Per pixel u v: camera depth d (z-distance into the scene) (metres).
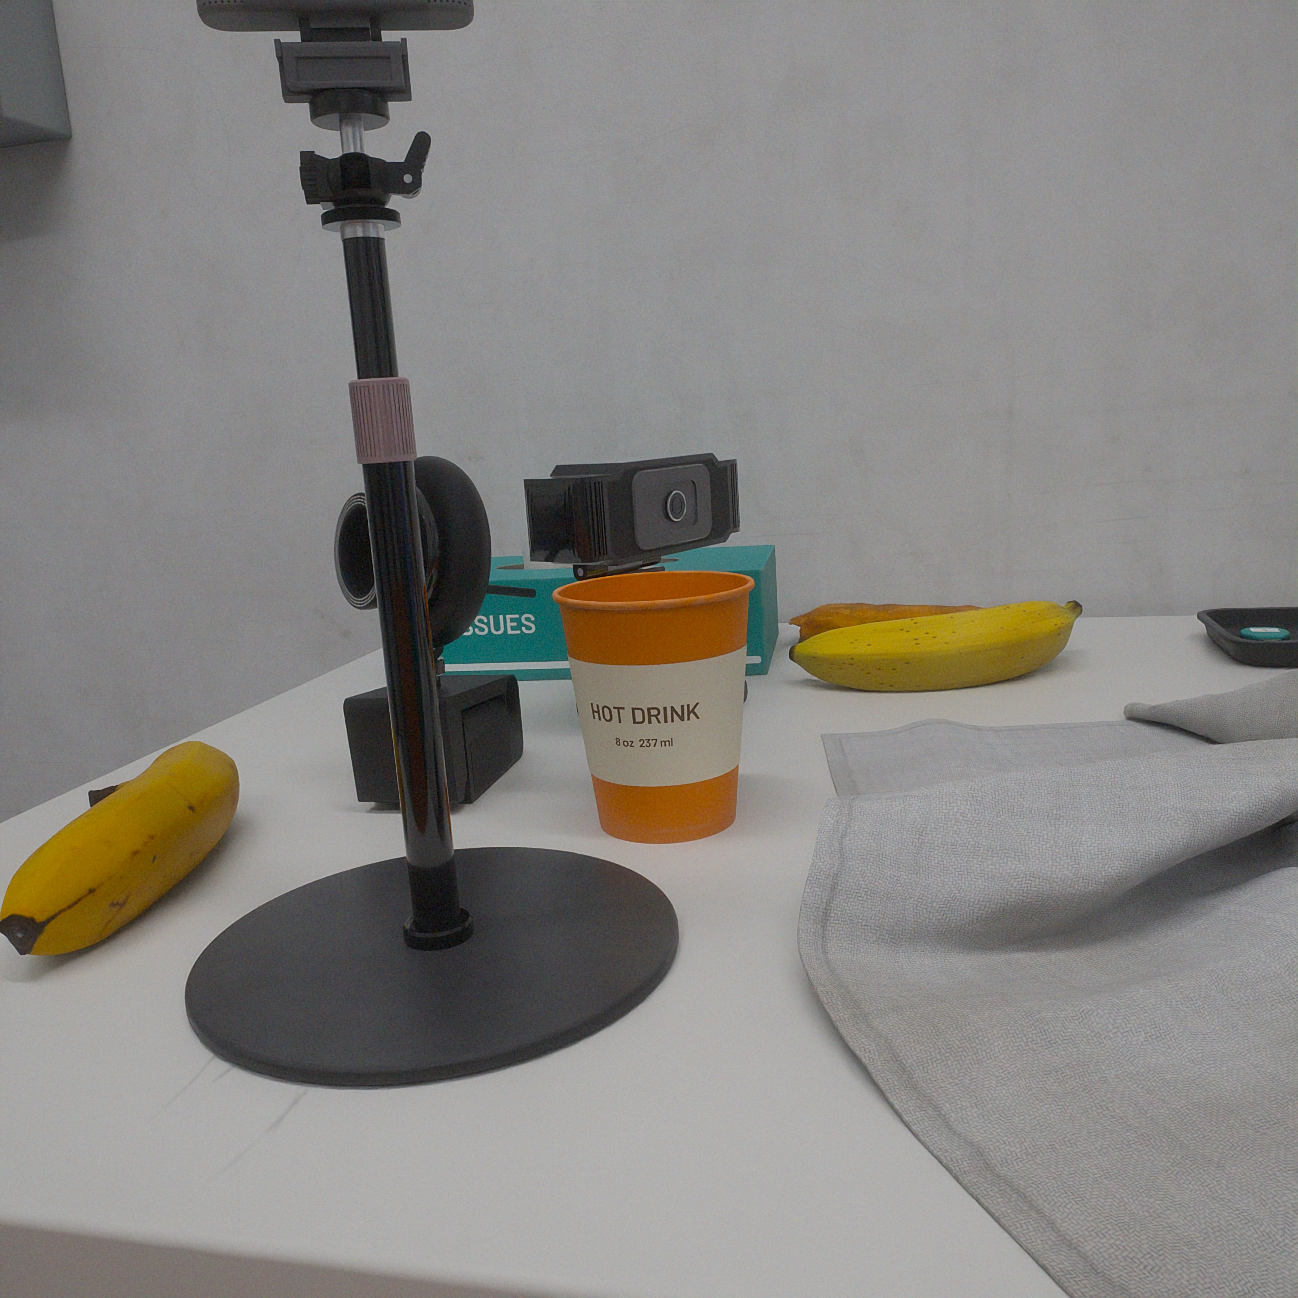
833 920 0.298
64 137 0.857
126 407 0.901
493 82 0.781
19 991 0.320
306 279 0.843
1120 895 0.309
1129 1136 0.225
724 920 0.336
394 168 0.281
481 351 0.824
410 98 0.284
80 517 0.932
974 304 0.740
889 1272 0.196
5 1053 0.287
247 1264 0.214
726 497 0.575
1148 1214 0.204
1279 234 0.692
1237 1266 0.190
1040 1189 0.212
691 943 0.323
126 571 0.933
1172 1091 0.238
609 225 0.783
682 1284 0.196
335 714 0.615
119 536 0.928
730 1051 0.267
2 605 0.969
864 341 0.761
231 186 0.841
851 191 0.743
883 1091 0.242
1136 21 0.685
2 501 0.947
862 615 0.685
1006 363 0.743
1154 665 0.606
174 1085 0.268
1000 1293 0.190
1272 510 0.725
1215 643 0.647
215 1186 0.230
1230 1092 0.237
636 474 0.516
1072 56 0.697
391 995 0.293
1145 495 0.741
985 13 0.703
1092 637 0.683
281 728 0.592
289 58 0.270
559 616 0.653
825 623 0.692
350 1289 0.209
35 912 0.321
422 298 0.825
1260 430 0.717
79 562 0.942
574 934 0.321
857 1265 0.198
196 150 0.841
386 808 0.456
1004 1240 0.202
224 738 0.580
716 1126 0.239
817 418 0.779
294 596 0.902
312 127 0.817
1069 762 0.453
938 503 0.772
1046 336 0.734
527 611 0.656
